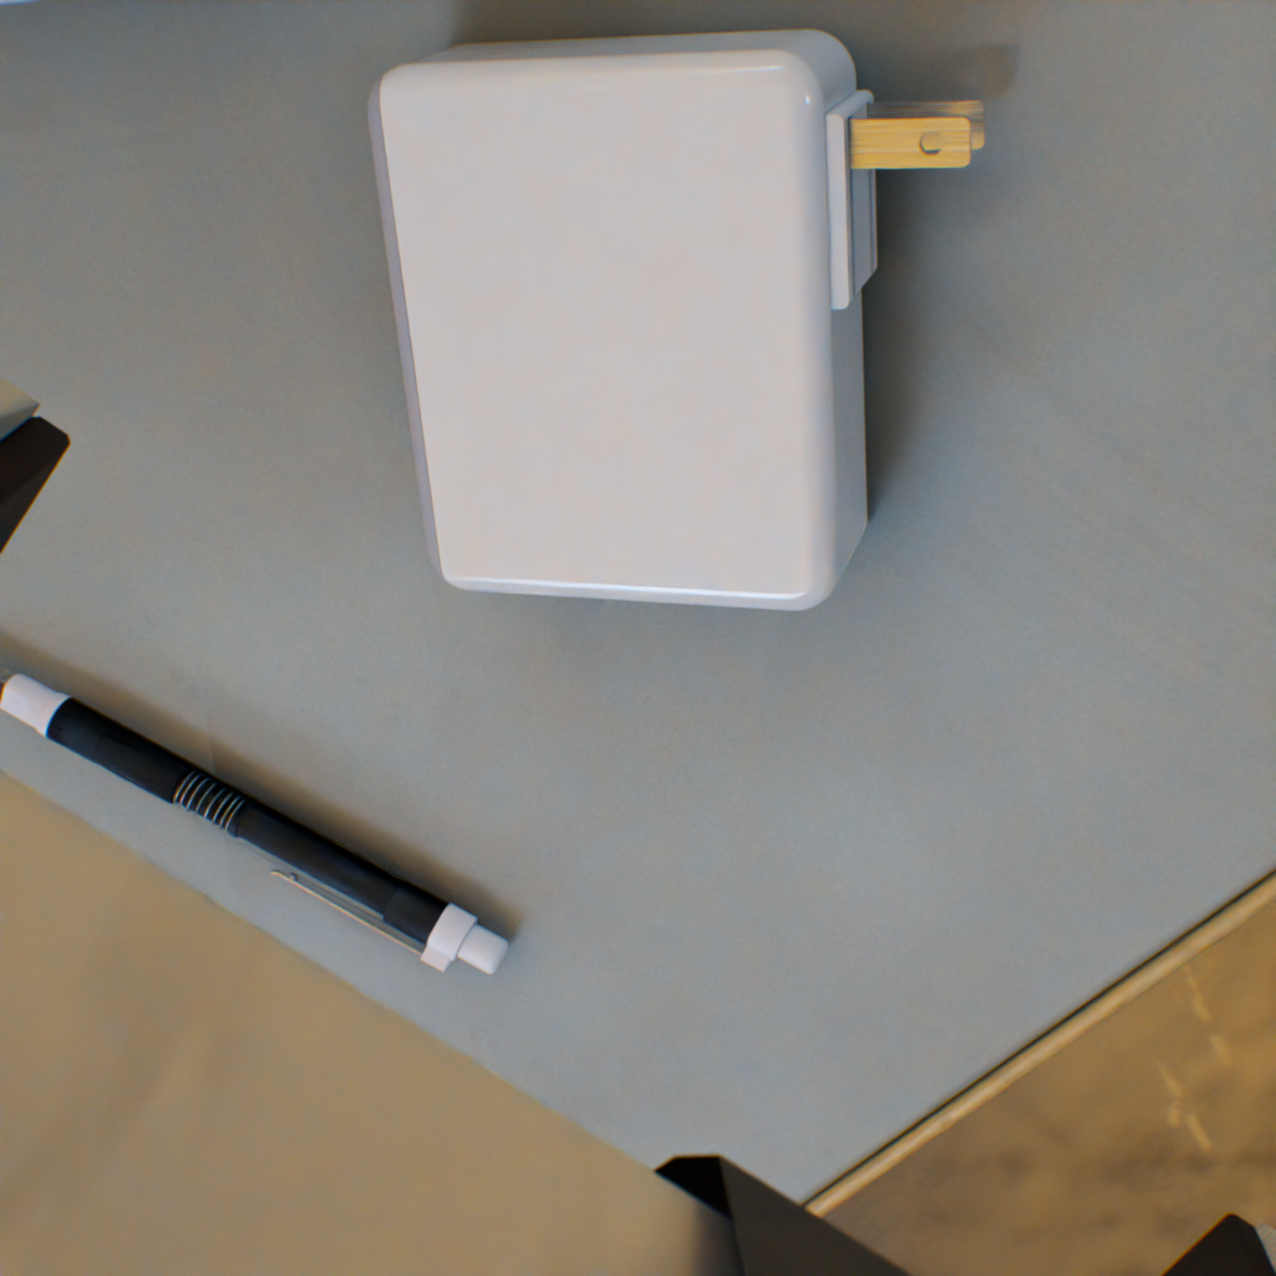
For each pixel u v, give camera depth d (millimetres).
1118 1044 1356
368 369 299
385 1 271
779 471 252
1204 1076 1344
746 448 252
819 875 313
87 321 312
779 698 300
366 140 281
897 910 311
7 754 363
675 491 258
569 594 273
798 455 250
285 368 304
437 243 254
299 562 320
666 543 263
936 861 304
